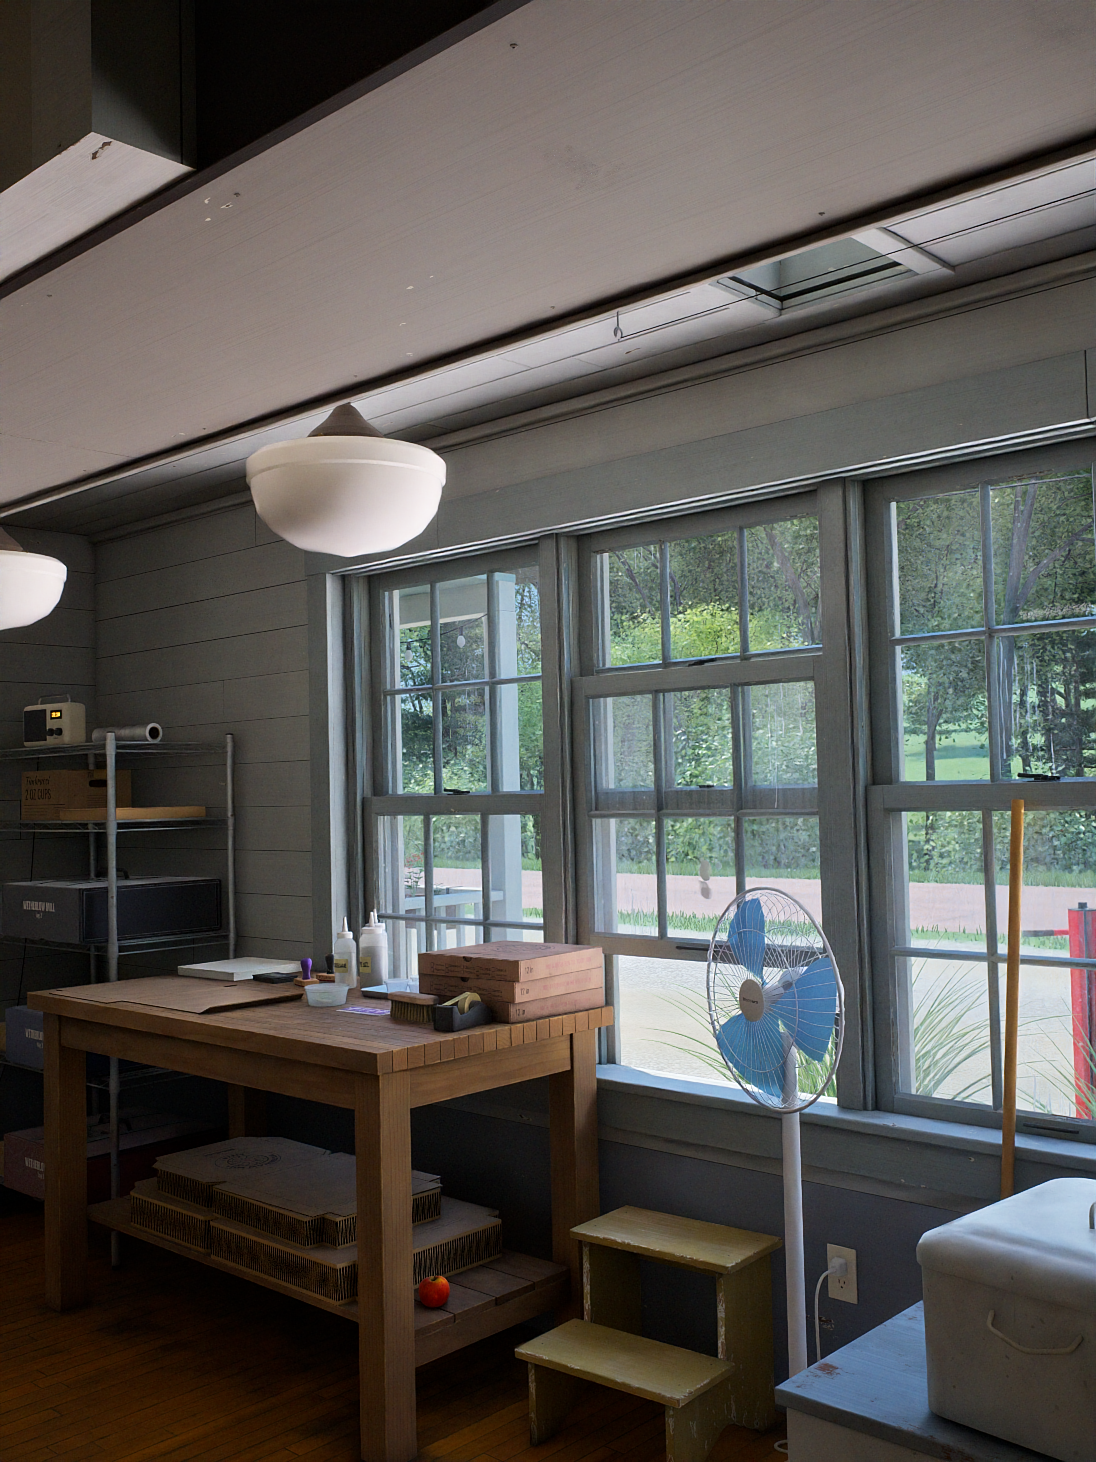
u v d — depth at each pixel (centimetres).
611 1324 314.3
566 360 319.8
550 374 330.2
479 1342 348.3
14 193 145.6
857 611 303.2
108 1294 388.3
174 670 477.5
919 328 286.6
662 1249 295.5
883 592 305.5
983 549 290.0
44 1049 383.3
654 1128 328.9
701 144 138.1
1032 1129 276.1
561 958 325.1
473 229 157.6
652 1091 327.8
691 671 335.8
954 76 125.9
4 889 443.8
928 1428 168.0
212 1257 341.4
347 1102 294.2
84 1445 297.4
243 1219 337.4
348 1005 347.2
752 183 147.2
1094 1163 256.5
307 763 425.6
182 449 250.7
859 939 300.3
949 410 279.5
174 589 478.3
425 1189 339.3
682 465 325.6
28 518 482.7
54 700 501.4
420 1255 318.9
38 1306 380.2
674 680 339.3
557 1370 287.4
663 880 342.3
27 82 141.8
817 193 150.1
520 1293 316.6
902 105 131.1
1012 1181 264.7
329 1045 292.6
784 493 316.2
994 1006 282.6
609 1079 337.3
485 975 319.4
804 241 161.1
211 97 139.5
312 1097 302.4
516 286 175.6
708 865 333.2
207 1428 304.1
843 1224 295.7
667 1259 294.0
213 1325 363.6
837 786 303.5
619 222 156.6
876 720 306.2
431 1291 304.0
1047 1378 159.0
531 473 362.2
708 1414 280.3
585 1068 332.8
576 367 325.2
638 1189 334.1
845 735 302.3
